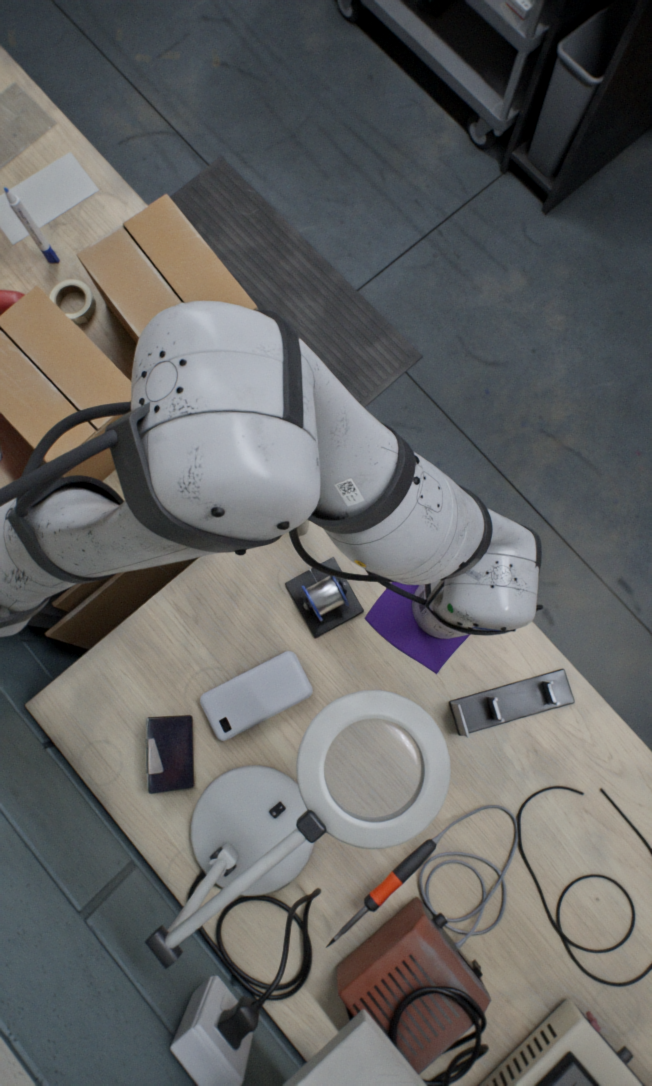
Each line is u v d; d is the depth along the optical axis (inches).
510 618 25.58
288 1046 34.76
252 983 35.10
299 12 80.55
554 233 75.96
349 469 16.82
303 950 35.27
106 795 36.87
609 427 72.35
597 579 69.75
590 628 68.96
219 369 12.01
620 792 36.94
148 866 36.47
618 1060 32.52
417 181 76.97
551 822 36.69
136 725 37.47
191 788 36.94
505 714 37.32
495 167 77.27
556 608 69.25
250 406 11.93
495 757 37.23
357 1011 31.92
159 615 38.43
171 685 37.82
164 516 12.23
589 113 62.50
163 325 12.51
